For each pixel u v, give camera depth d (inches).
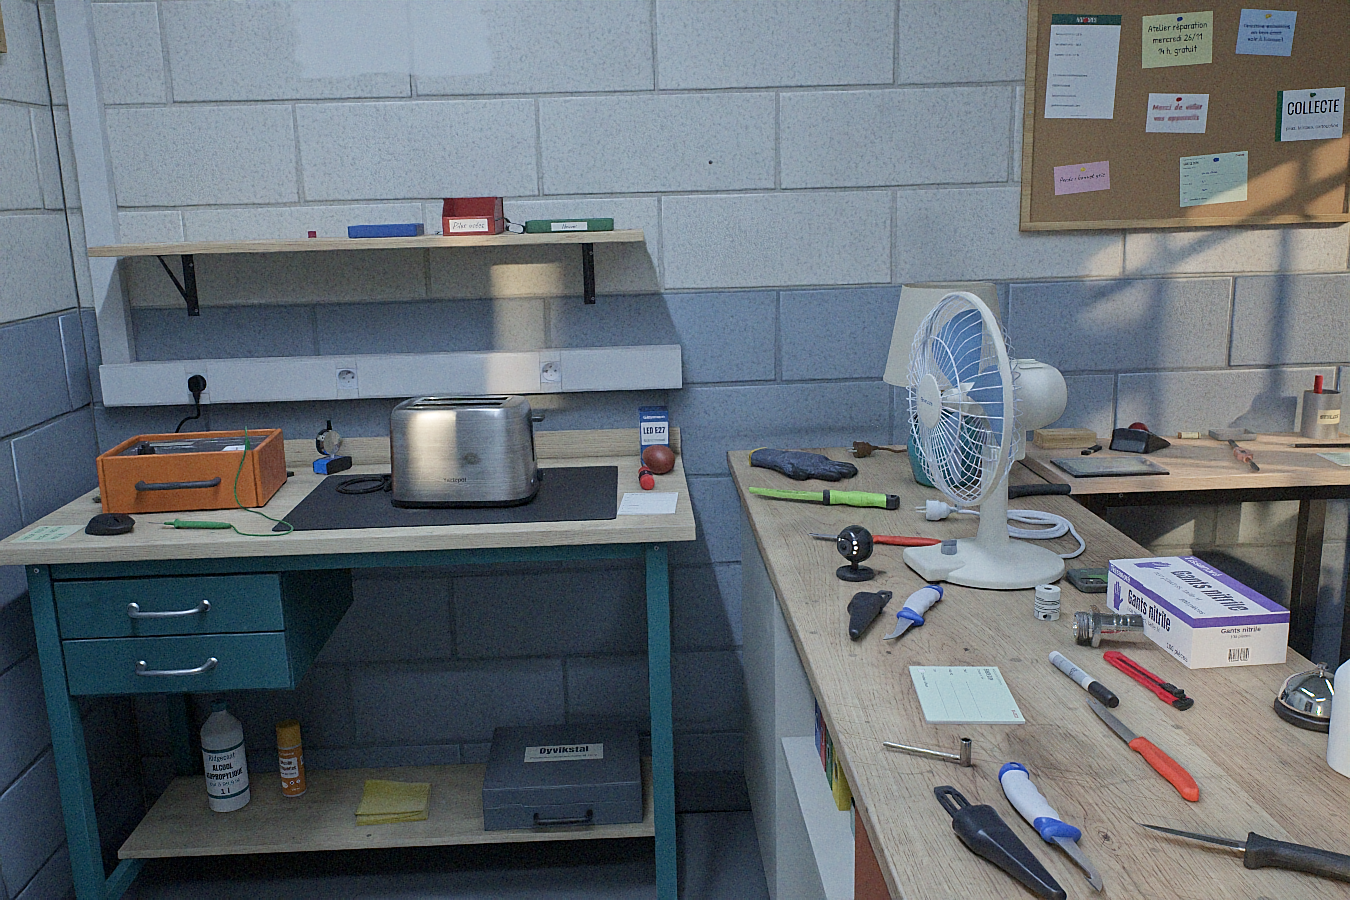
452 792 101.56
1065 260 101.07
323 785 103.42
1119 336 102.71
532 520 82.55
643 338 101.32
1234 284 102.16
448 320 100.37
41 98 94.07
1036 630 59.94
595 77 96.47
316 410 101.71
